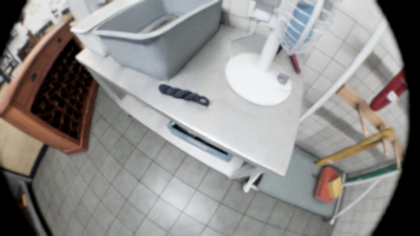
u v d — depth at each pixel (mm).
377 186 353
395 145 154
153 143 1047
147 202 821
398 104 180
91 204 762
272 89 327
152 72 354
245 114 322
